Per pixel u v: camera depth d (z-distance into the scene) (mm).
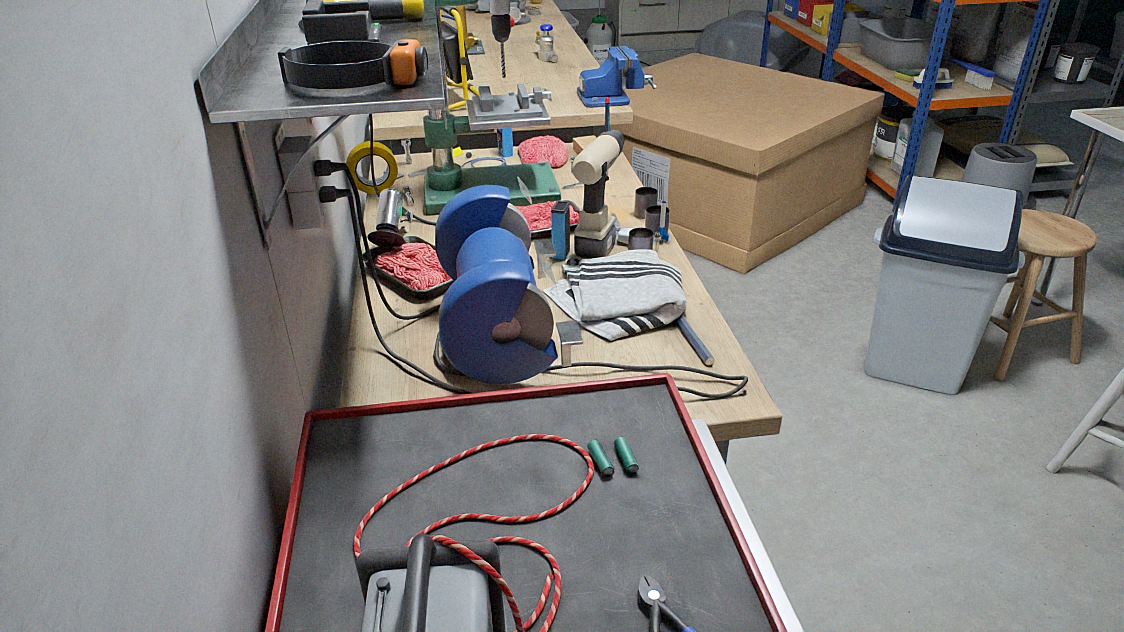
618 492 883
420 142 2268
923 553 2047
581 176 1522
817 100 3508
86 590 494
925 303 2455
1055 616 1883
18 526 429
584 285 1500
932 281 2406
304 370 1209
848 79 5089
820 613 1900
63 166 517
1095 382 2635
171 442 655
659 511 858
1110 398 2129
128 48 645
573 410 1005
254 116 833
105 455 537
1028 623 1868
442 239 1399
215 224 833
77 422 503
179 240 720
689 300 1499
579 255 1643
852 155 3581
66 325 501
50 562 456
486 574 619
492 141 2299
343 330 1633
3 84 456
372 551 619
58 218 504
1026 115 4878
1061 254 2455
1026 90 3488
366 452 945
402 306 1498
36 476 451
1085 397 2570
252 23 1053
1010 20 3656
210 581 714
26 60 484
